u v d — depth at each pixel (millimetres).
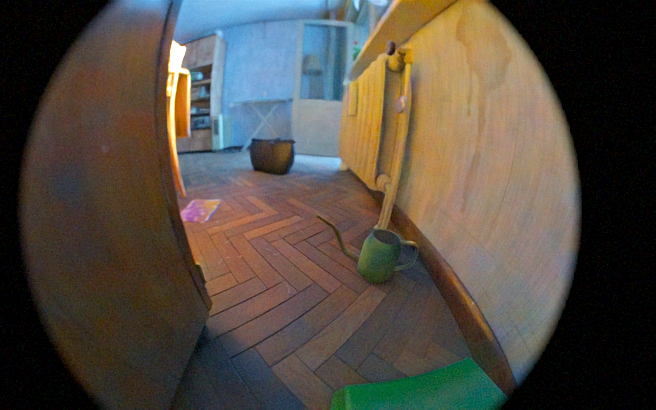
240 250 508
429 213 477
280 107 2713
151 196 140
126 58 62
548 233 81
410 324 285
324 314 329
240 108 2743
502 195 199
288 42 2162
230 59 2317
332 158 2366
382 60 450
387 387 130
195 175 1299
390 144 603
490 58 131
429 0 163
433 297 342
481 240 254
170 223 174
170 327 153
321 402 163
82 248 60
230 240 549
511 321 115
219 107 2629
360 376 201
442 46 271
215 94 2391
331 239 590
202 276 242
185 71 669
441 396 85
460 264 311
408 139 608
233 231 599
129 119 94
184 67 2022
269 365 222
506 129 164
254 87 2568
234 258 473
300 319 316
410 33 385
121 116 84
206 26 1788
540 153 91
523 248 136
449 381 103
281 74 2449
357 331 288
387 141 599
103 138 72
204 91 2392
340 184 1201
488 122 211
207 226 614
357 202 913
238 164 1705
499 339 124
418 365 195
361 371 209
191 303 208
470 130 276
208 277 395
